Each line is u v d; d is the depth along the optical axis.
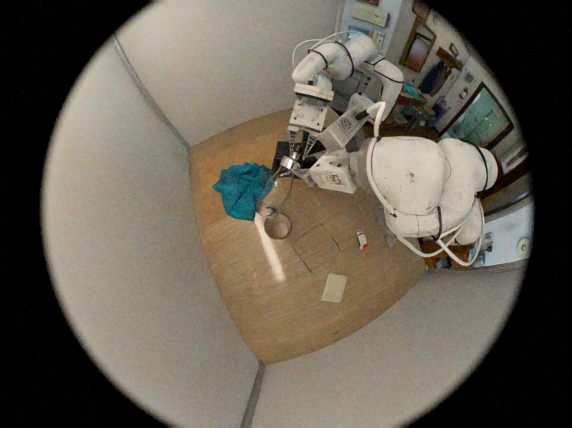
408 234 0.127
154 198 0.327
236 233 0.556
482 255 0.325
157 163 0.374
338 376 0.217
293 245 0.541
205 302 0.370
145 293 0.171
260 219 0.571
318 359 0.342
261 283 0.500
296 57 0.439
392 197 0.133
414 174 0.098
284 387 0.223
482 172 0.058
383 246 0.528
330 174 0.193
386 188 0.136
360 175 0.157
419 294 0.375
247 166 0.615
